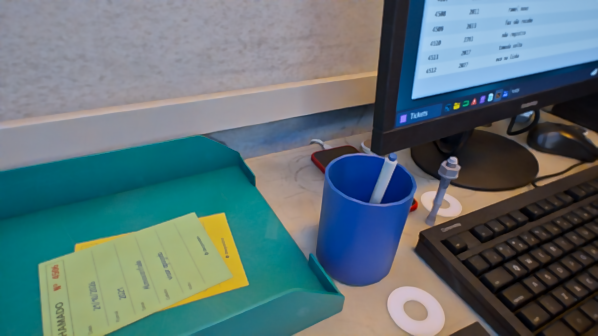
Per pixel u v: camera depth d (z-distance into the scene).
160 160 0.418
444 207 0.433
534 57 0.414
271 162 0.495
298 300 0.258
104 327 0.275
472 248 0.339
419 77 0.328
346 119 0.622
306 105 0.538
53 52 0.367
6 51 0.348
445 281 0.338
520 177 0.484
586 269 0.340
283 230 0.378
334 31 0.515
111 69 0.401
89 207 0.390
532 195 0.414
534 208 0.387
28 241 0.345
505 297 0.293
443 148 0.512
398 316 0.302
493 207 0.391
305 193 0.440
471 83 0.372
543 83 0.449
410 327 0.294
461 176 0.476
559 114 0.682
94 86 0.402
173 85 0.444
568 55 0.453
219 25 0.432
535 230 0.359
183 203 0.405
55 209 0.384
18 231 0.355
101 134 0.415
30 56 0.359
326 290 0.317
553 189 0.428
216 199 0.414
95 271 0.318
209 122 0.474
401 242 0.378
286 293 0.246
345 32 0.524
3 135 0.368
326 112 0.591
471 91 0.378
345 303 0.311
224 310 0.295
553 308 0.288
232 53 0.459
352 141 0.559
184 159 0.433
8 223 0.363
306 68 0.525
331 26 0.508
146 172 0.418
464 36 0.336
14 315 0.280
